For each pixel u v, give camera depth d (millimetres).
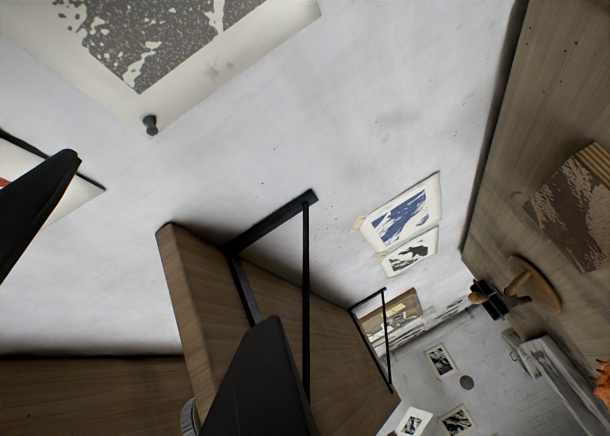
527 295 615
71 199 249
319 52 248
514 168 437
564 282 490
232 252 399
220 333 288
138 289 394
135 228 310
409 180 484
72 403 416
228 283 357
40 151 215
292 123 293
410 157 432
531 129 360
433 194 553
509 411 2752
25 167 214
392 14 250
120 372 501
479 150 509
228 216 359
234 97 246
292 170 345
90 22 171
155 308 449
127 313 427
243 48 217
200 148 270
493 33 316
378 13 244
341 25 239
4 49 167
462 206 687
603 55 239
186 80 218
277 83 253
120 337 471
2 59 169
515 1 295
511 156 427
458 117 407
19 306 324
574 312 515
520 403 2745
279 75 249
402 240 682
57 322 374
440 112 381
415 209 572
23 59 173
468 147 484
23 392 376
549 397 2696
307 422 80
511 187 473
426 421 2297
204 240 363
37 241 271
